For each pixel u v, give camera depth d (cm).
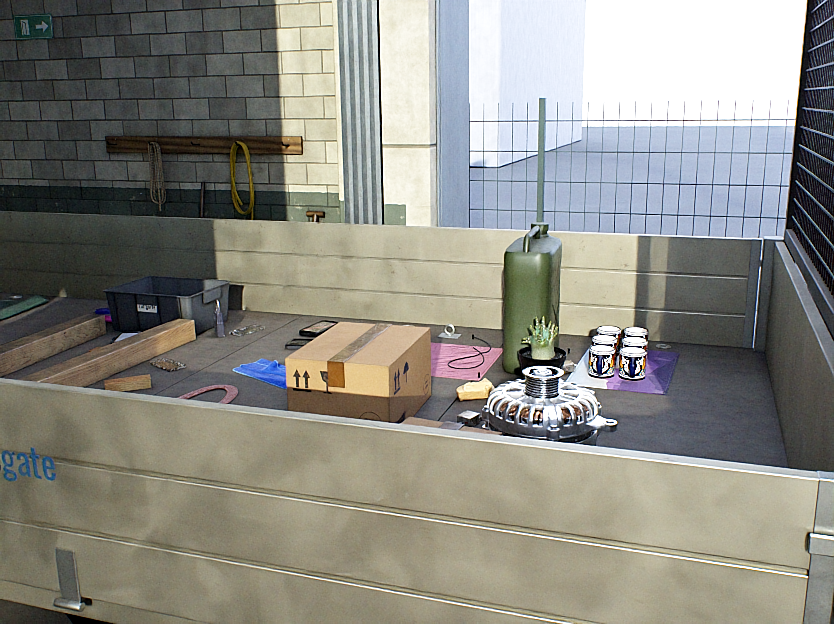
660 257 307.7
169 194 520.6
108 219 382.1
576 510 122.4
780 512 112.9
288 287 360.8
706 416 240.0
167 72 500.8
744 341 305.1
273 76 479.6
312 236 351.1
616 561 122.3
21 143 547.5
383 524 133.6
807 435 178.6
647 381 269.4
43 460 153.9
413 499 130.7
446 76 427.9
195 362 296.4
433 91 413.4
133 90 511.2
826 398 157.0
